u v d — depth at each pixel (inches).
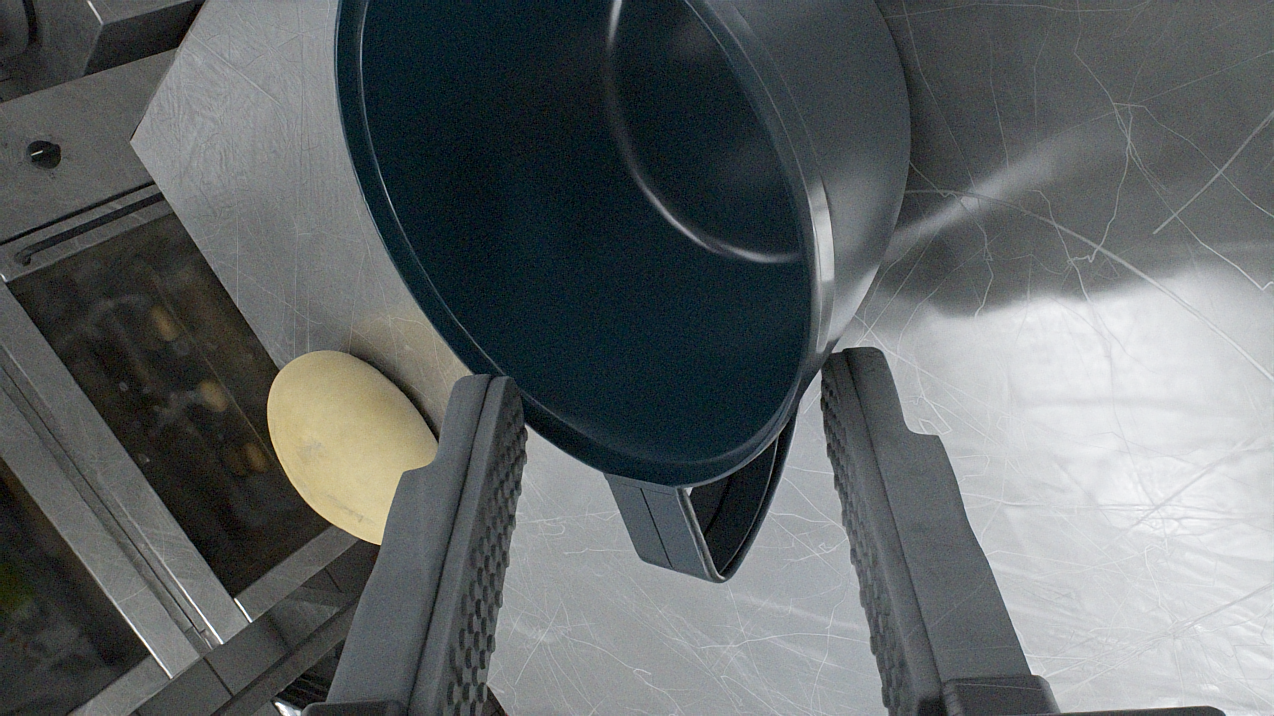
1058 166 5.88
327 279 13.56
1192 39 5.06
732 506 7.12
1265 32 4.83
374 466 12.85
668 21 7.12
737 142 7.30
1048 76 5.64
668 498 6.35
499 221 7.63
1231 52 4.97
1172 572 6.89
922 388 7.51
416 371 13.25
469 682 4.93
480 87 7.22
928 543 4.87
